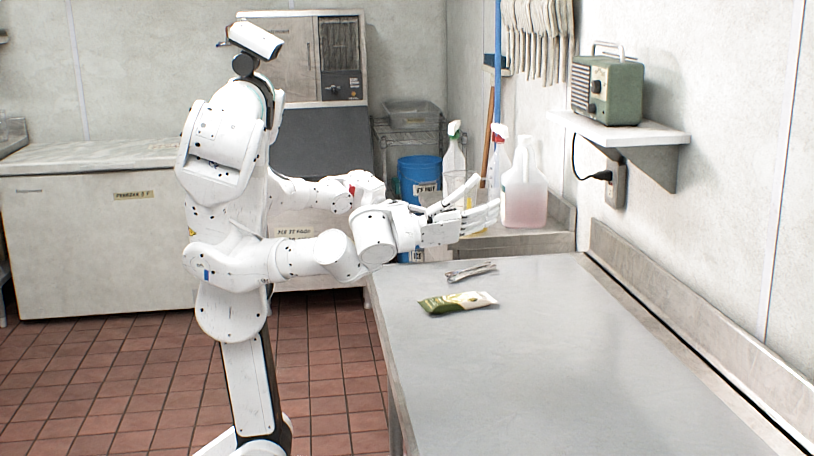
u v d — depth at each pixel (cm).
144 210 404.1
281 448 189.7
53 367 367.5
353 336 392.8
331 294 448.2
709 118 168.3
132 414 324.3
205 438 305.4
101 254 407.7
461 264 228.1
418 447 137.2
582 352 171.4
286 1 448.6
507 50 297.4
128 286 414.4
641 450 134.7
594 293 204.2
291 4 449.1
